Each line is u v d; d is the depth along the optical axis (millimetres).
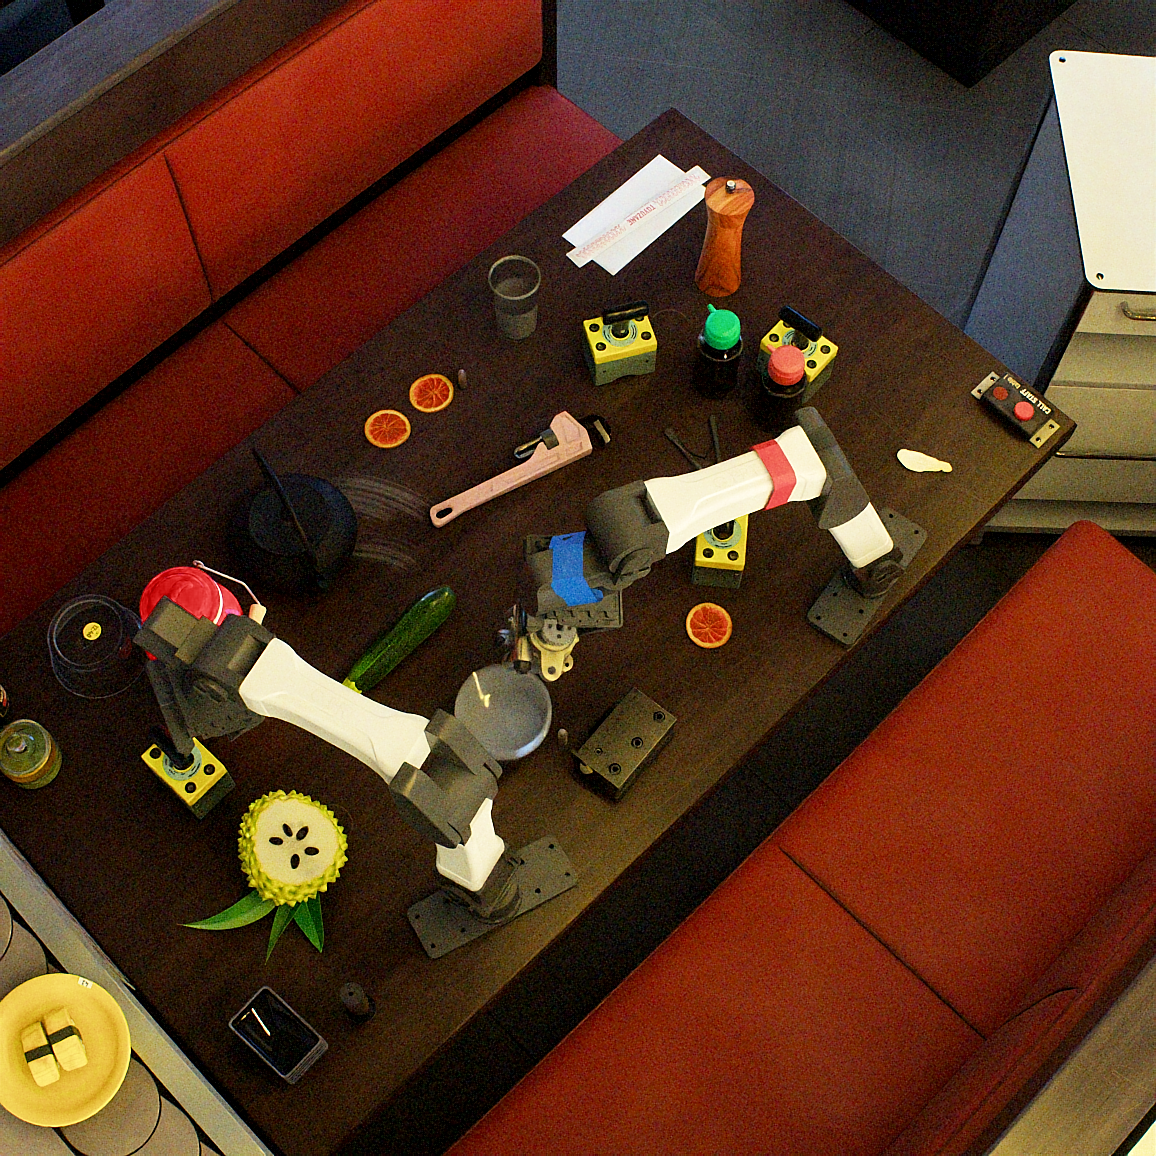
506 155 2716
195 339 2569
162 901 1901
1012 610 2381
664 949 2177
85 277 2195
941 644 2849
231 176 2285
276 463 2147
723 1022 2124
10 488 2453
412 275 2612
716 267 2209
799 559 2095
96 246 2168
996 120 3350
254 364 2542
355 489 2132
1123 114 2246
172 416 2499
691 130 2388
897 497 2134
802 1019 2125
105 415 2505
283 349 2553
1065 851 2223
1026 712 2308
